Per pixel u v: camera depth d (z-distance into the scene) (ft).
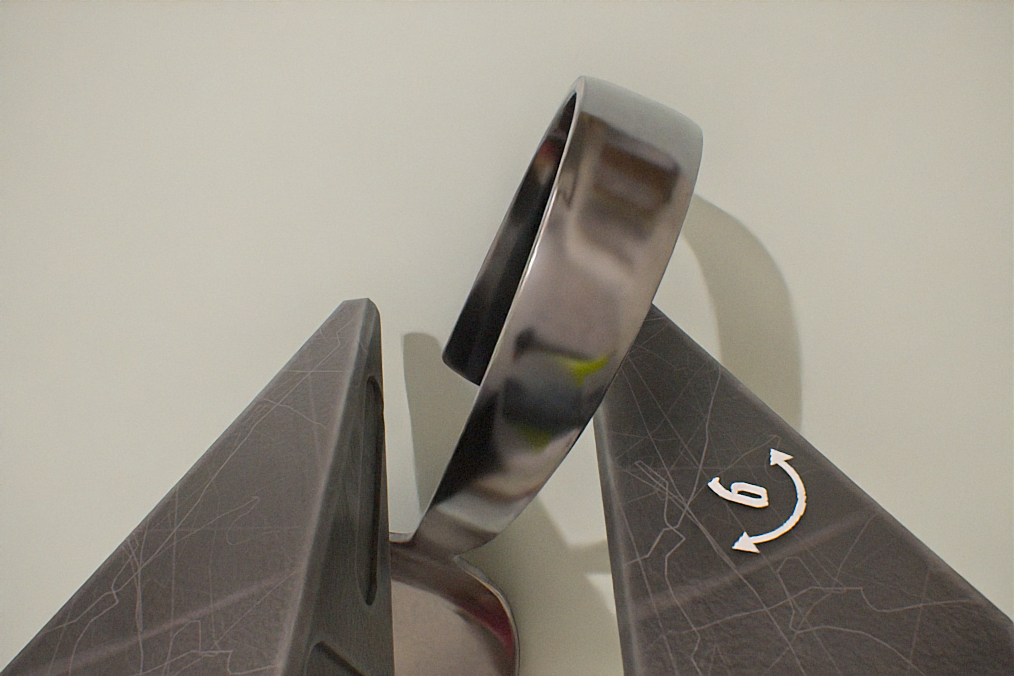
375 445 0.314
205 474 0.268
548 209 0.217
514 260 0.349
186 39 0.331
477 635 0.415
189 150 0.347
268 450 0.272
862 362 0.365
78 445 0.402
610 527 0.228
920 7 0.313
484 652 0.417
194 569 0.238
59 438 0.401
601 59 0.325
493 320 0.359
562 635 0.428
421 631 0.422
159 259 0.365
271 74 0.334
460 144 0.339
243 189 0.351
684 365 0.271
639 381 0.269
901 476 0.384
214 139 0.344
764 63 0.322
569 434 0.231
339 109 0.337
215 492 0.261
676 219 0.223
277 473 0.263
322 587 0.233
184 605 0.228
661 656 0.194
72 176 0.353
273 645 0.214
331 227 0.355
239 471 0.266
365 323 0.322
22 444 0.403
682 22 0.318
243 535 0.245
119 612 0.230
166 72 0.336
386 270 0.361
